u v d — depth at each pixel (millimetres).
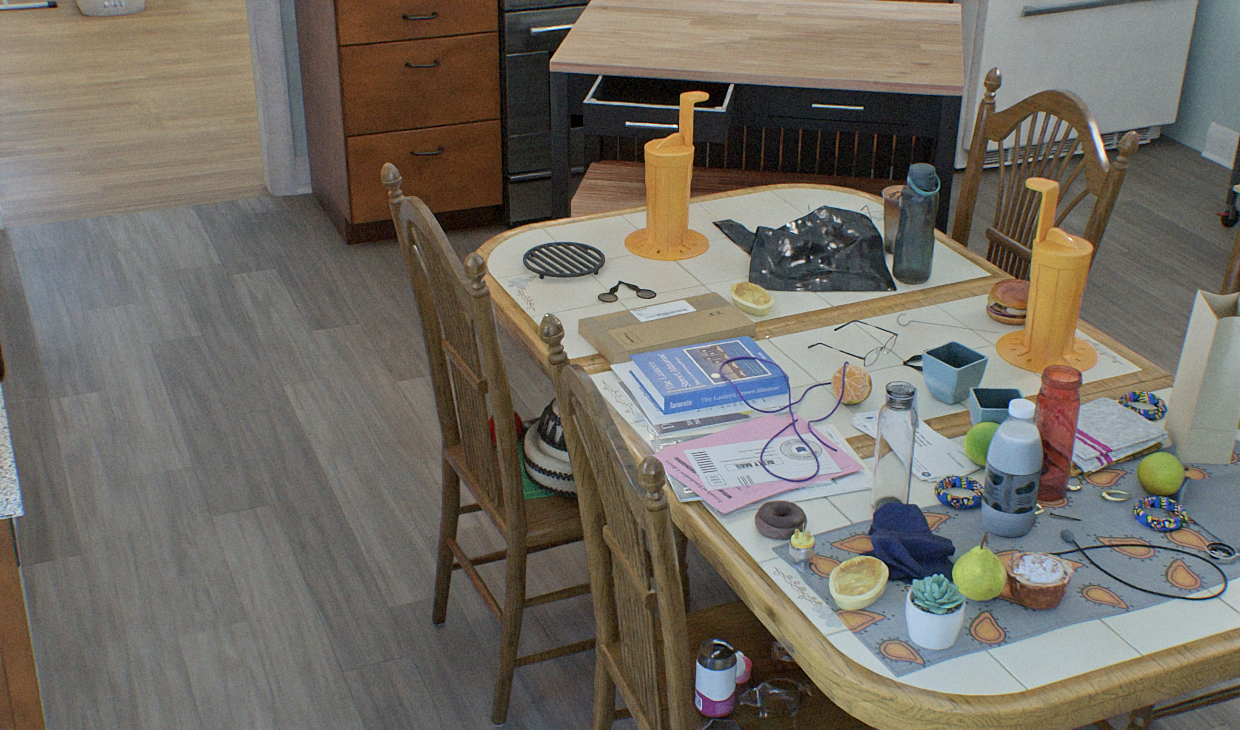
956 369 2998
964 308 3433
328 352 4874
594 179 4941
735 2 4965
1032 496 2639
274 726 3401
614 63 4418
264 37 5692
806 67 4406
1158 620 2486
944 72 4375
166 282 5289
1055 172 6260
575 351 3236
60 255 5460
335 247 5555
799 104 4384
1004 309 3352
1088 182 3565
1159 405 3056
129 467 4290
